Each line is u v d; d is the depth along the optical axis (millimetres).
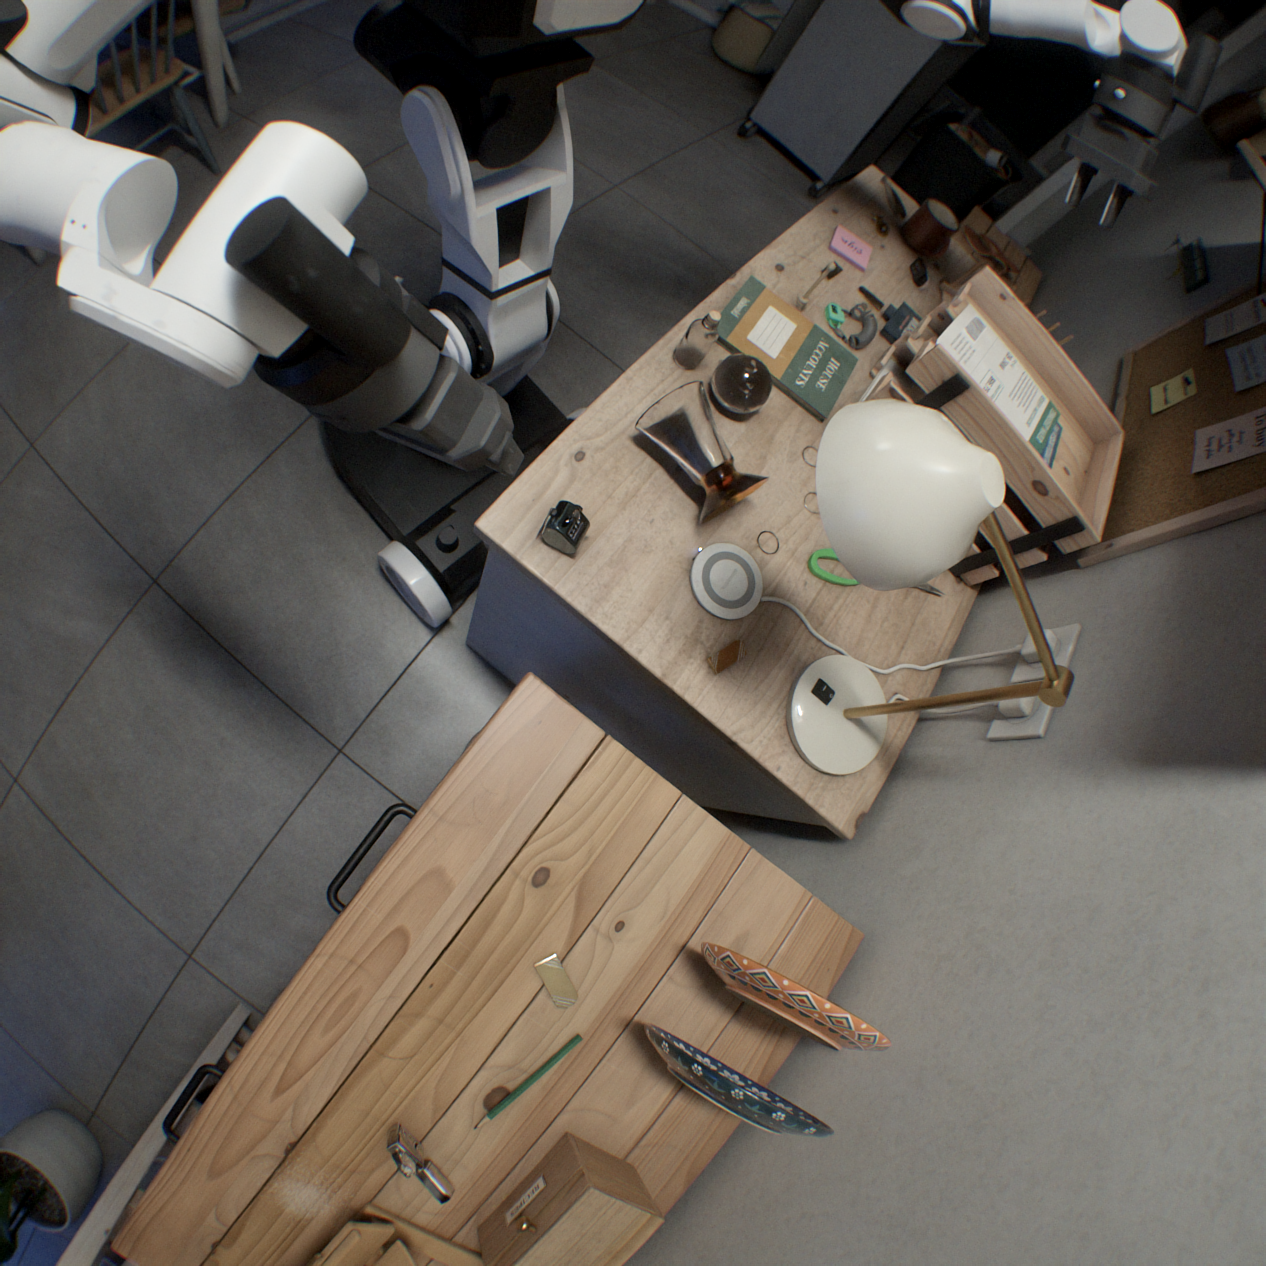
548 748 556
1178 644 499
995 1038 420
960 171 1728
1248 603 431
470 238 606
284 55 1411
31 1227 759
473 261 680
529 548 698
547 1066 509
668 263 1699
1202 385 631
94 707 1119
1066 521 663
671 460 765
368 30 441
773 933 596
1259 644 398
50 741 1072
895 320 907
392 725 1323
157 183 198
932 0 368
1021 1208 284
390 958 492
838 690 762
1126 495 693
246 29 1366
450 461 395
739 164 1873
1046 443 725
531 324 823
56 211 166
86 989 1015
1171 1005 303
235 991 1136
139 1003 1056
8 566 1068
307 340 258
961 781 688
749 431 806
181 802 1161
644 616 728
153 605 1188
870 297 921
